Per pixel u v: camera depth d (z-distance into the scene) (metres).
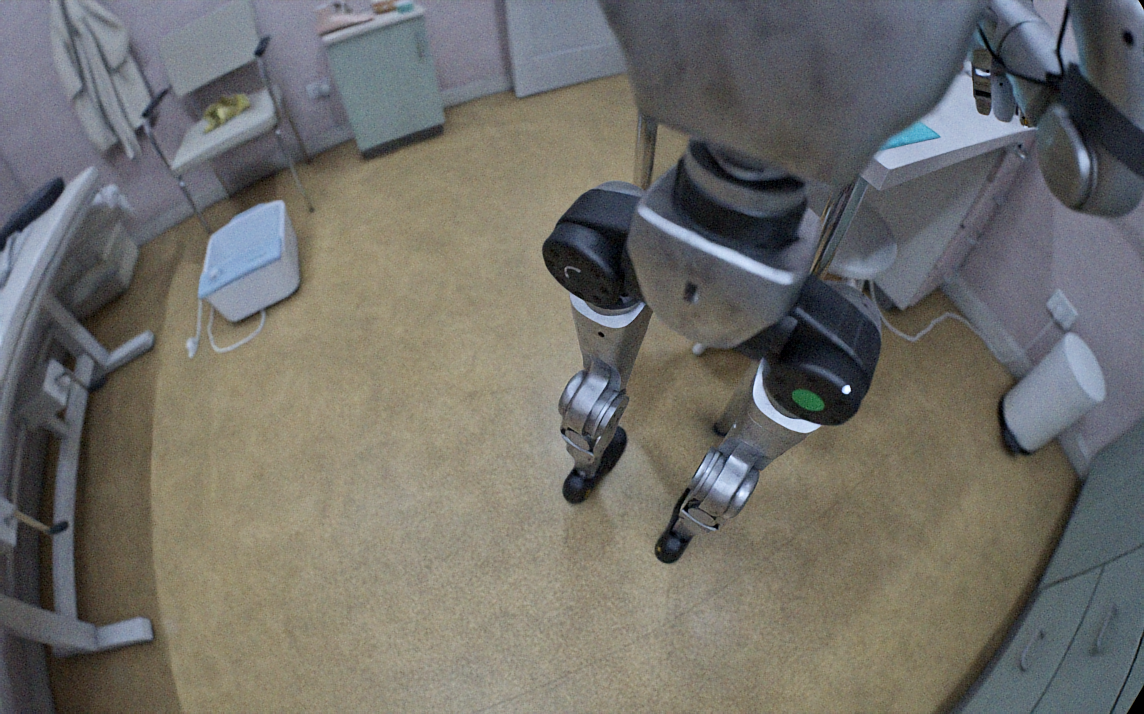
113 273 1.372
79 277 1.255
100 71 0.941
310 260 1.435
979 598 0.666
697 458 0.977
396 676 0.723
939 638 0.641
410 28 1.411
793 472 0.936
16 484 0.565
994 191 0.755
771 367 0.365
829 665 0.672
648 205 0.301
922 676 0.600
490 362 1.154
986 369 1.039
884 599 0.731
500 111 1.977
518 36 1.782
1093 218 0.579
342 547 0.884
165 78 1.225
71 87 0.886
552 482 0.965
